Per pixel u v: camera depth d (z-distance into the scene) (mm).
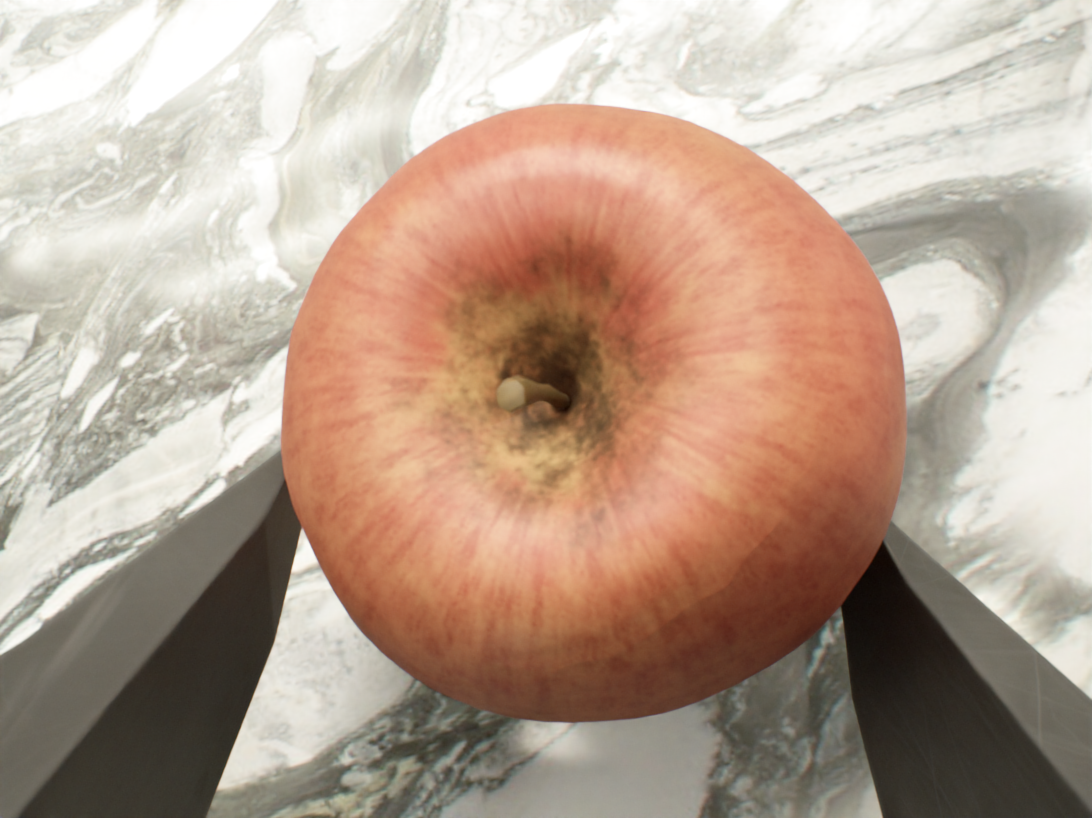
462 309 81
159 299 146
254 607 94
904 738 95
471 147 82
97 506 143
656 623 74
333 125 145
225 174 147
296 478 86
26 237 152
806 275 78
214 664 86
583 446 81
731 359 74
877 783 100
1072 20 128
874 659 101
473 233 79
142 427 143
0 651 142
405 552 77
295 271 143
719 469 73
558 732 126
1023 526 119
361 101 145
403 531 77
